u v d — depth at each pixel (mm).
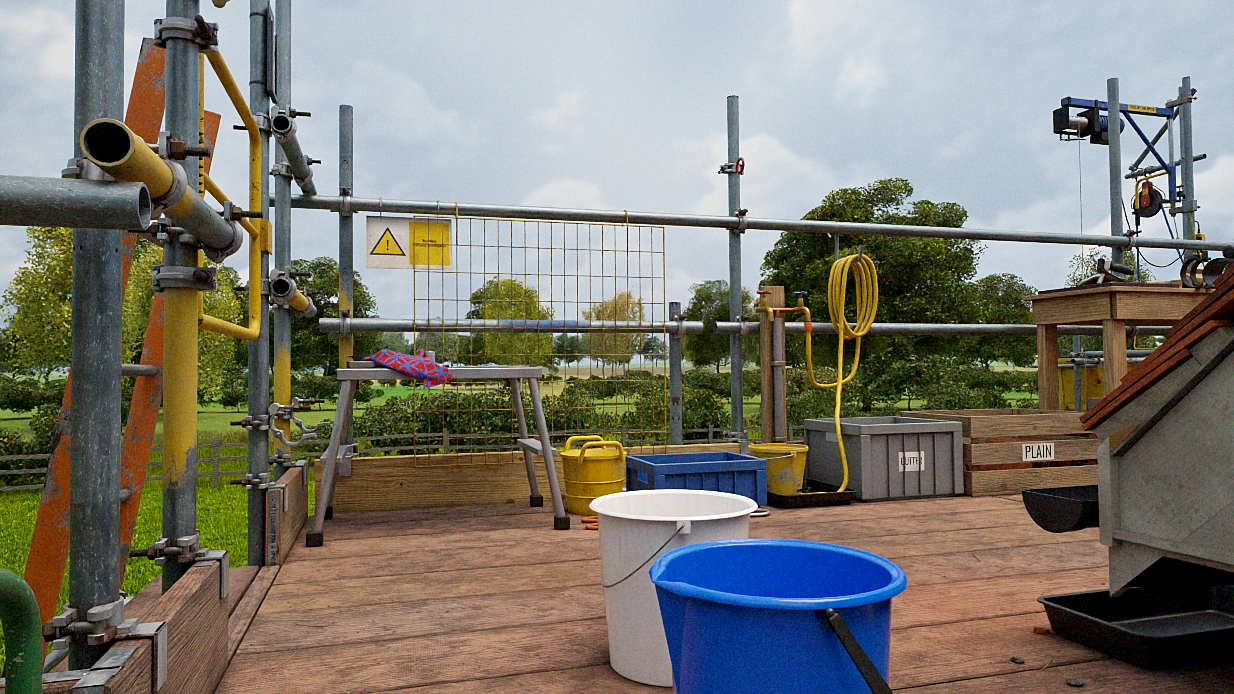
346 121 2789
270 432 37790
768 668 745
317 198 2702
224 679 1234
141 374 1664
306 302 2446
